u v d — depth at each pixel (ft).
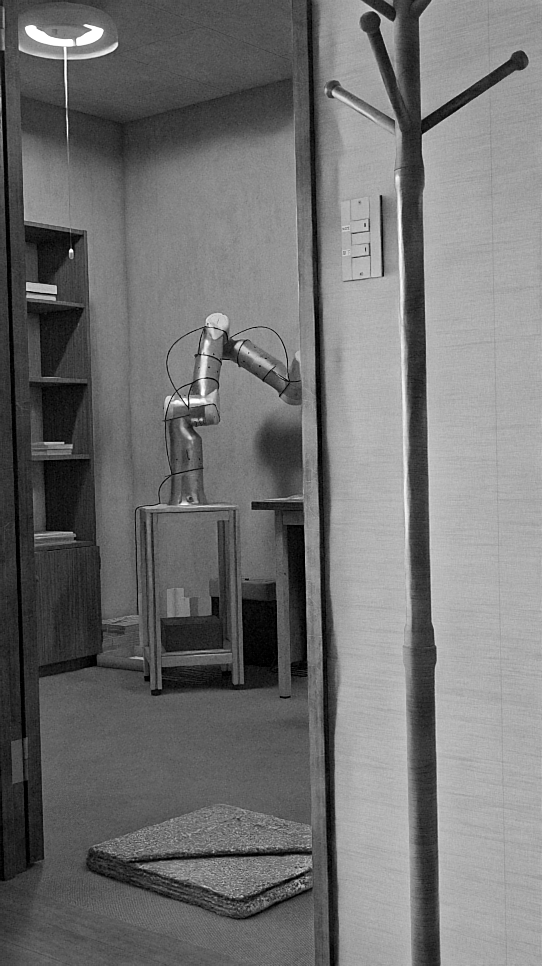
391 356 5.900
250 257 16.925
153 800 10.156
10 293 8.438
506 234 5.484
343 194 6.040
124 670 16.187
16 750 8.442
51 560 15.828
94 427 17.946
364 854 6.125
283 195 16.513
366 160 5.945
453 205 5.649
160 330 18.078
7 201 8.418
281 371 15.421
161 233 17.984
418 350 4.988
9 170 8.404
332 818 6.243
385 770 6.022
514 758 5.567
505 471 5.536
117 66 15.670
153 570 14.444
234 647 14.637
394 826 6.002
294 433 16.562
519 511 5.500
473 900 5.735
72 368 16.634
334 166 6.067
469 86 5.571
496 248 5.518
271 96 16.574
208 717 13.234
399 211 4.994
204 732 12.541
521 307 5.452
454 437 5.697
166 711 13.591
